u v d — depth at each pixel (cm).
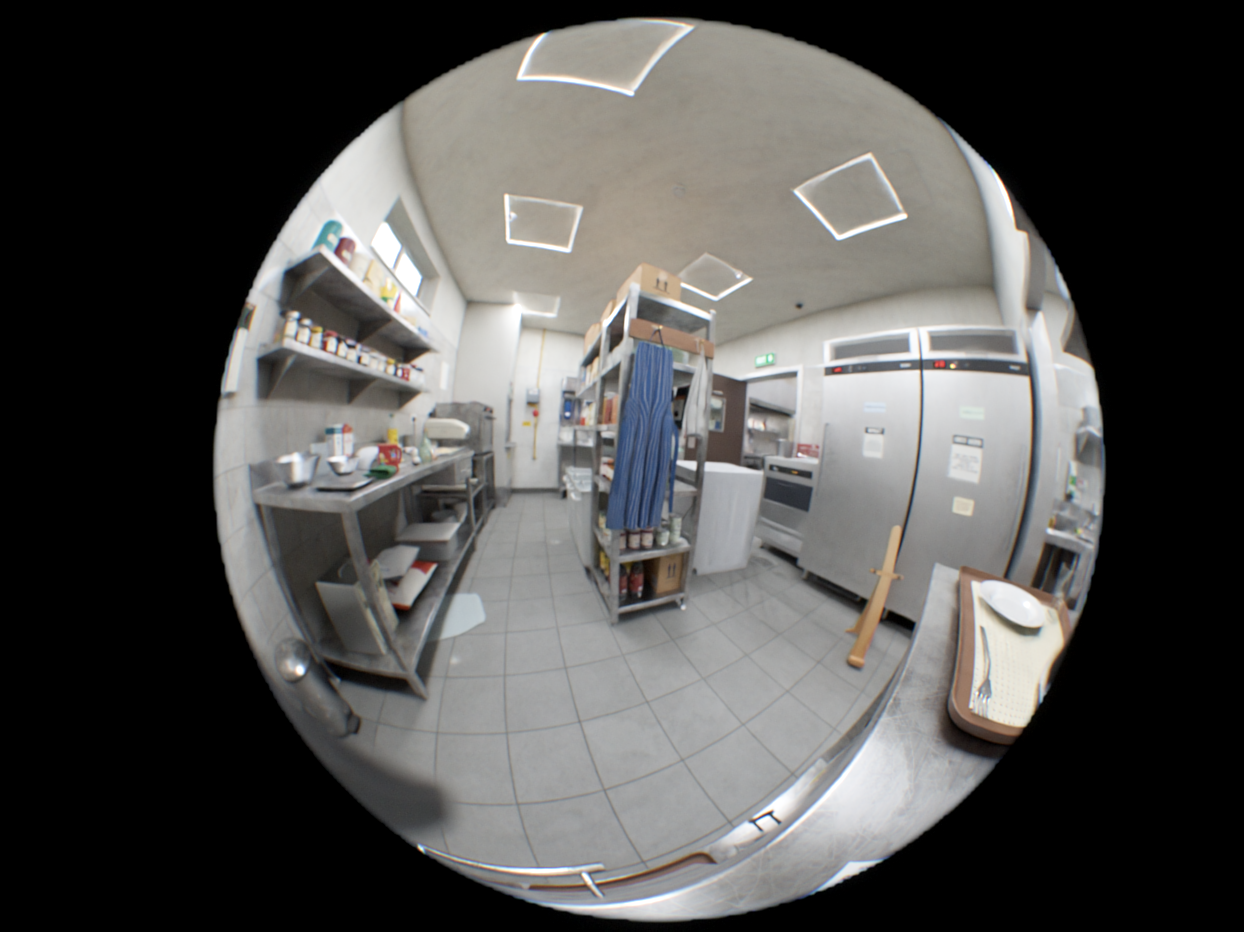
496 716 56.2
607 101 34.6
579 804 31.3
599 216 127.9
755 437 609.4
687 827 25.8
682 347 115.1
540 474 387.9
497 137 40.5
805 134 39.6
